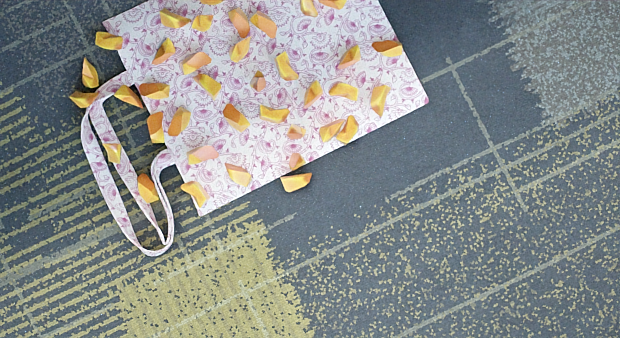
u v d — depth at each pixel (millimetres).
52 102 1269
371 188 1264
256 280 1259
